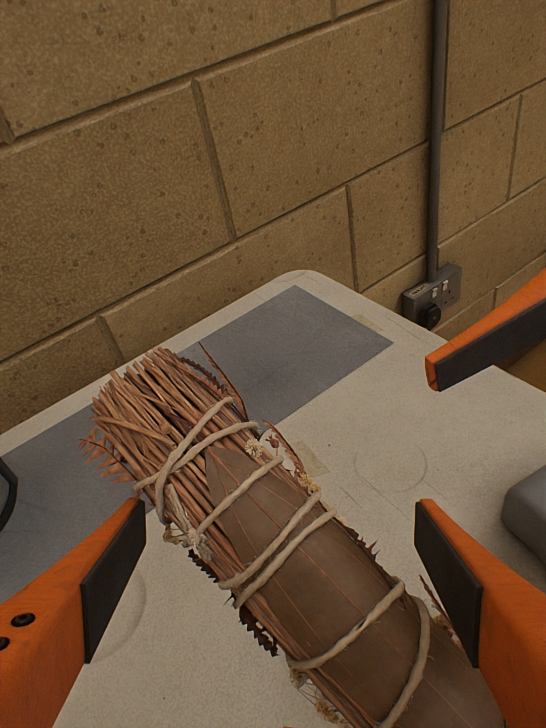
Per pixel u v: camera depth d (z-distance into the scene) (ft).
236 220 2.483
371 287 3.340
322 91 2.429
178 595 1.408
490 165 3.455
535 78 3.304
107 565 0.362
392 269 3.362
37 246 2.007
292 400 1.854
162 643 1.323
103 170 2.018
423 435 1.646
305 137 2.493
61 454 1.866
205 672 1.255
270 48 2.198
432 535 0.407
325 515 0.408
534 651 0.256
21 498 1.751
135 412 0.420
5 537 1.646
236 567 0.398
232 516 0.397
